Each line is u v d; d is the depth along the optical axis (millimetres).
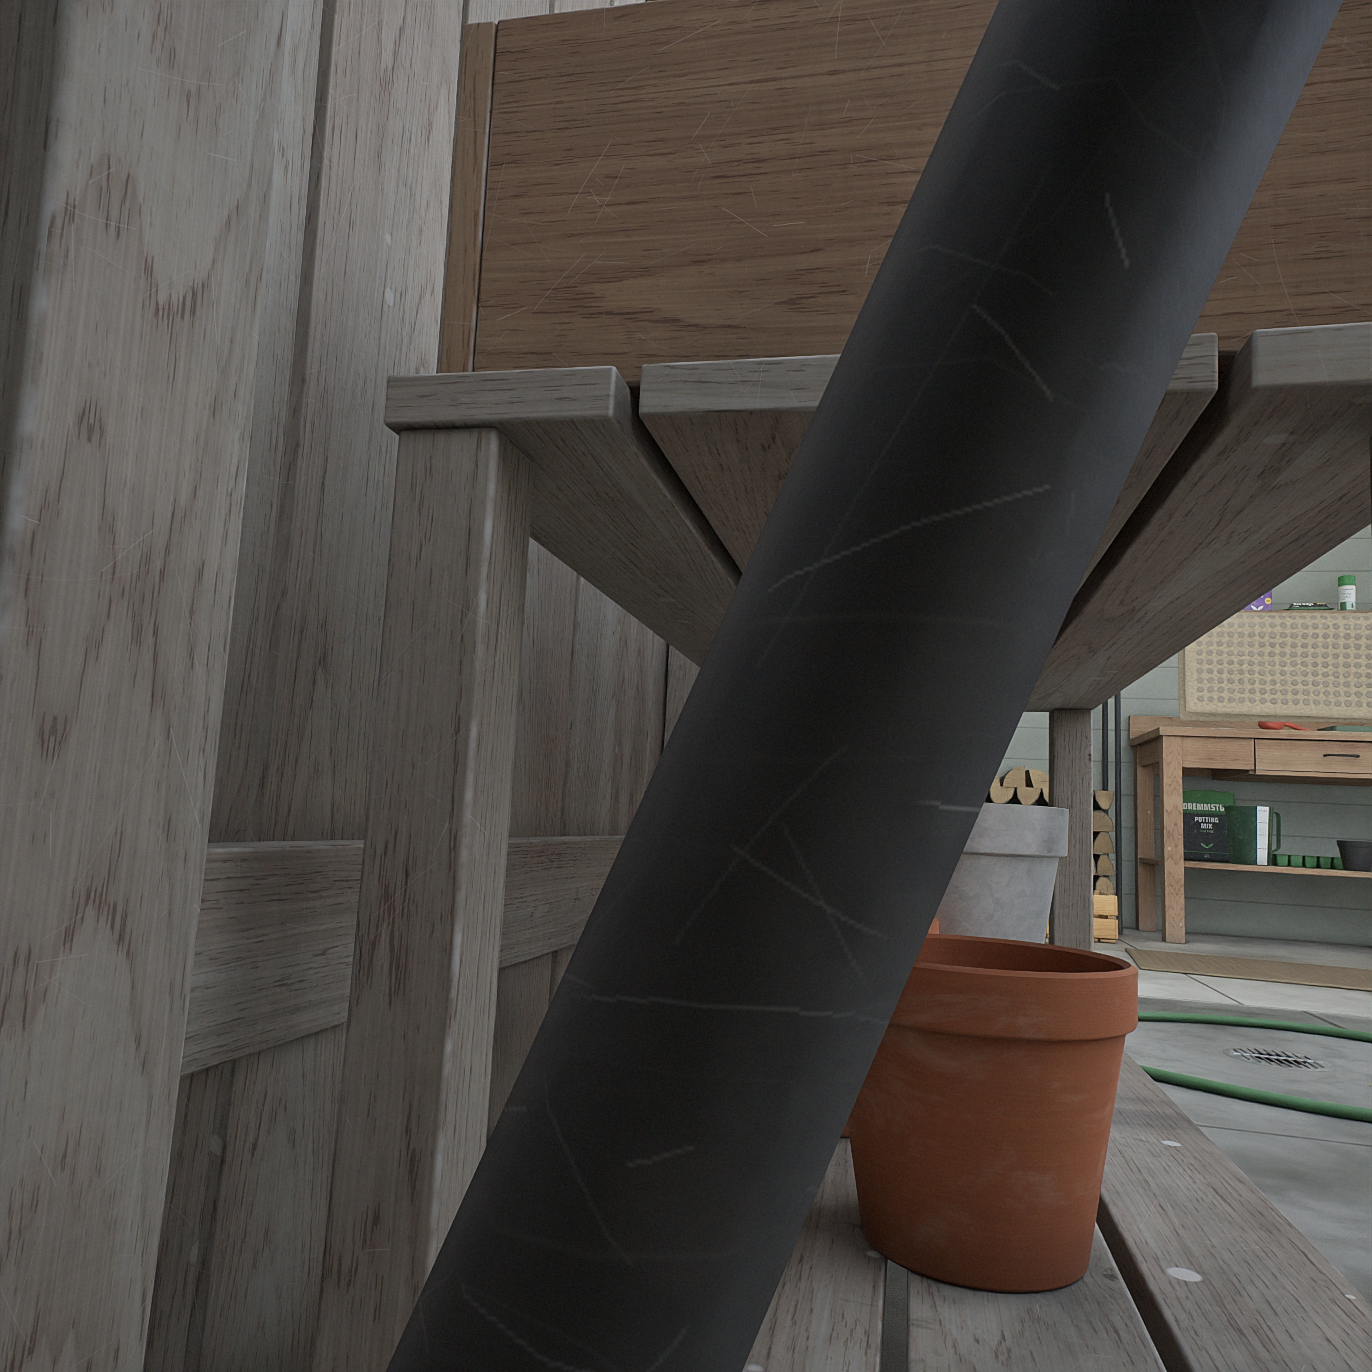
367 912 398
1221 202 84
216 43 335
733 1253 79
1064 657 882
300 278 548
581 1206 78
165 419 314
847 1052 81
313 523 548
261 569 508
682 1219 77
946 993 464
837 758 79
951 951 605
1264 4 81
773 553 87
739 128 427
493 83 457
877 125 415
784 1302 445
